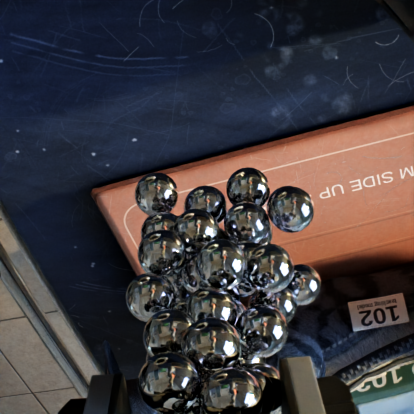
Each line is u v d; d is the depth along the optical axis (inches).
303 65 17.39
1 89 17.63
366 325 18.81
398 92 17.91
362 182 18.97
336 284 20.17
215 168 18.70
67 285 22.26
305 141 18.26
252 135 18.73
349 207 19.53
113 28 16.65
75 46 16.93
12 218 20.44
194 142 18.84
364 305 19.17
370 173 18.78
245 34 16.83
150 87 17.73
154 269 7.73
